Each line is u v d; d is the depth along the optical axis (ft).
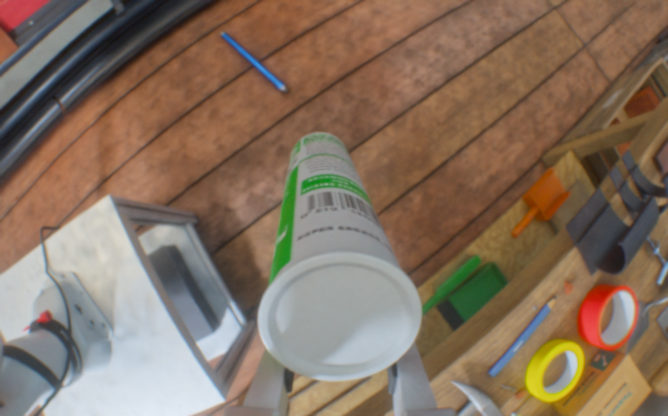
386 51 4.757
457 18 4.778
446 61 4.698
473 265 3.551
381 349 0.418
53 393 1.437
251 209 4.360
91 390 2.077
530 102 4.746
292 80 4.527
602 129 3.773
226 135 4.414
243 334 3.493
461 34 4.757
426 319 3.669
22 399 1.286
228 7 4.561
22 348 1.403
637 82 3.940
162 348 2.161
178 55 4.508
